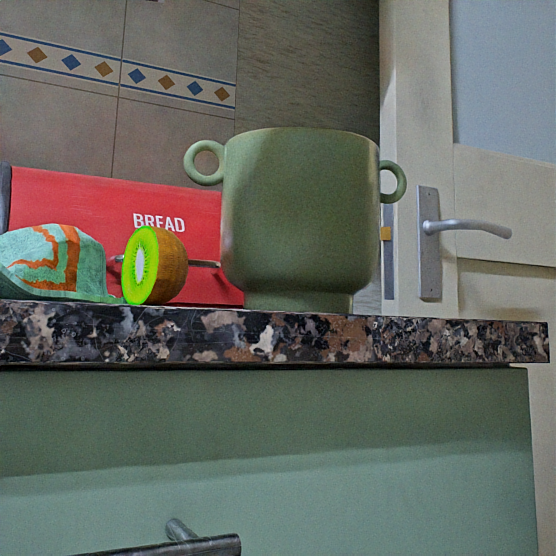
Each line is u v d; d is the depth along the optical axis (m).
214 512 0.347
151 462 0.336
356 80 1.207
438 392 0.435
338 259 0.511
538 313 1.064
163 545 0.293
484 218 1.027
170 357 0.332
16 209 0.645
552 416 1.037
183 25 1.039
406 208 0.952
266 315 0.363
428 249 0.952
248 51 1.102
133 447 0.333
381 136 1.000
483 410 0.451
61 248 0.439
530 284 1.068
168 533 0.328
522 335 0.458
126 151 0.955
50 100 0.914
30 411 0.313
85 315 0.316
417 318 0.415
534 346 0.462
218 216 0.758
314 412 0.387
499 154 1.083
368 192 0.542
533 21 1.209
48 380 0.319
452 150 1.020
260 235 0.517
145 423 0.338
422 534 0.408
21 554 0.300
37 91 0.908
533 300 1.064
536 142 1.150
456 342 0.427
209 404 0.357
